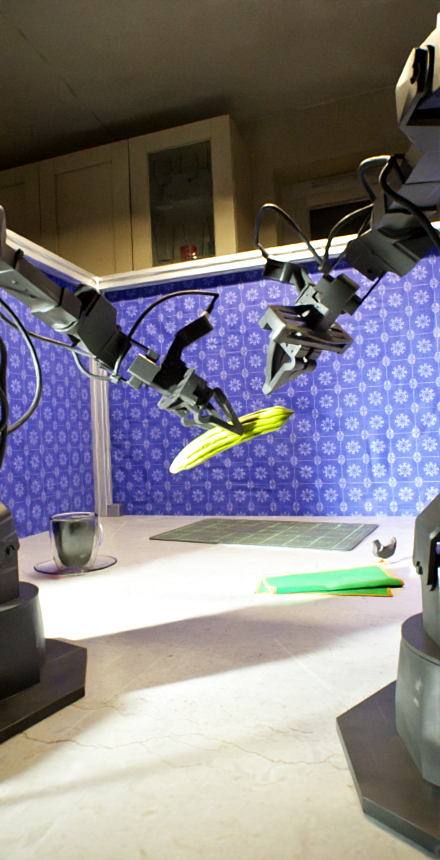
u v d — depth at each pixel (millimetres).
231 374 1481
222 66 1842
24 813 311
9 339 1250
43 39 1683
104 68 1826
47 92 1936
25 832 296
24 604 458
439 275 1305
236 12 1611
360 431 1364
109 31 1663
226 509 1482
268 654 525
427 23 1692
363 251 562
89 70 1832
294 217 2249
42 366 1368
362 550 969
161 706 430
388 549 863
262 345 1453
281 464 1432
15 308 1277
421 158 384
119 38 1693
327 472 1391
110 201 2011
